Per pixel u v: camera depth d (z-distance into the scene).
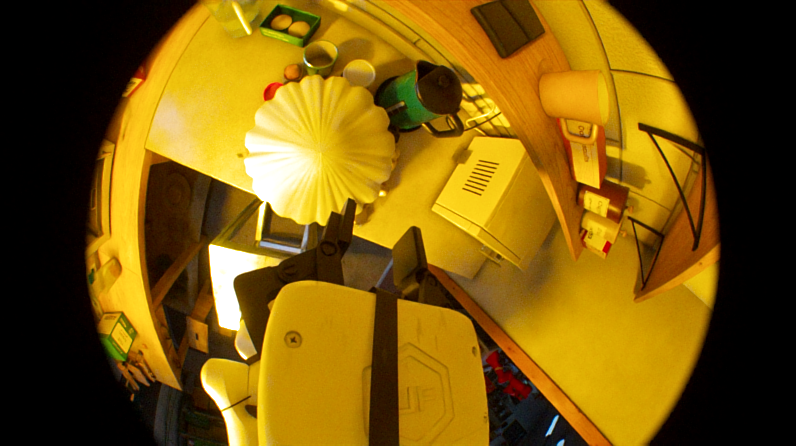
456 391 0.064
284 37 0.255
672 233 0.186
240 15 0.114
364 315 0.066
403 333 0.069
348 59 0.375
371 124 0.315
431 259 0.829
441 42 0.133
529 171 0.483
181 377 1.192
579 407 0.389
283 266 0.077
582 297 0.577
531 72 0.166
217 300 0.500
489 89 0.173
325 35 0.311
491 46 0.135
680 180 0.115
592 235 0.481
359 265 1.762
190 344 0.829
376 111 0.317
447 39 0.125
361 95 0.290
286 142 0.252
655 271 0.246
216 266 0.460
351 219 0.110
